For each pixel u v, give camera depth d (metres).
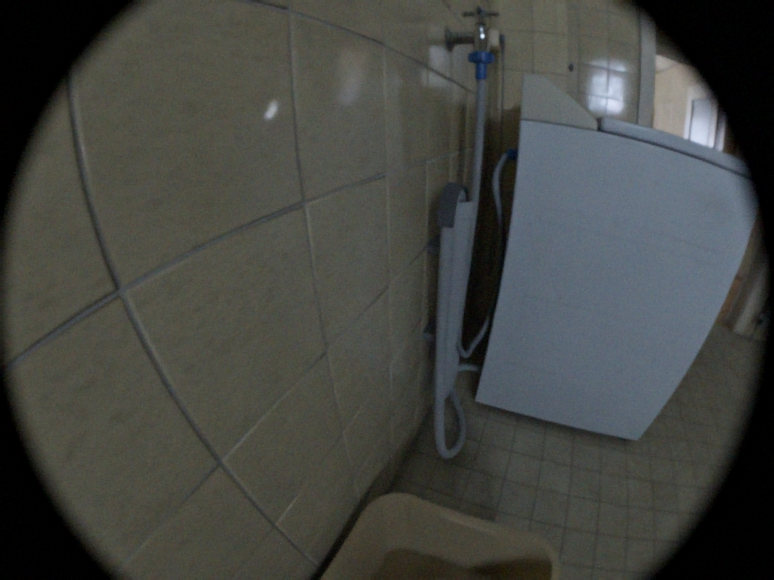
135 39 0.082
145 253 0.128
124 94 0.091
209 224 0.161
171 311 0.149
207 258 0.165
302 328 0.268
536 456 0.776
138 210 0.119
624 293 0.576
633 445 0.732
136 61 0.089
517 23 0.716
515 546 0.430
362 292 0.360
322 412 0.331
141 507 0.132
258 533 0.251
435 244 0.542
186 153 0.134
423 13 0.330
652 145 0.410
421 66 0.367
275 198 0.204
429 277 0.611
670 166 0.407
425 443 0.856
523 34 0.730
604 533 0.527
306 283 0.260
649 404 0.649
